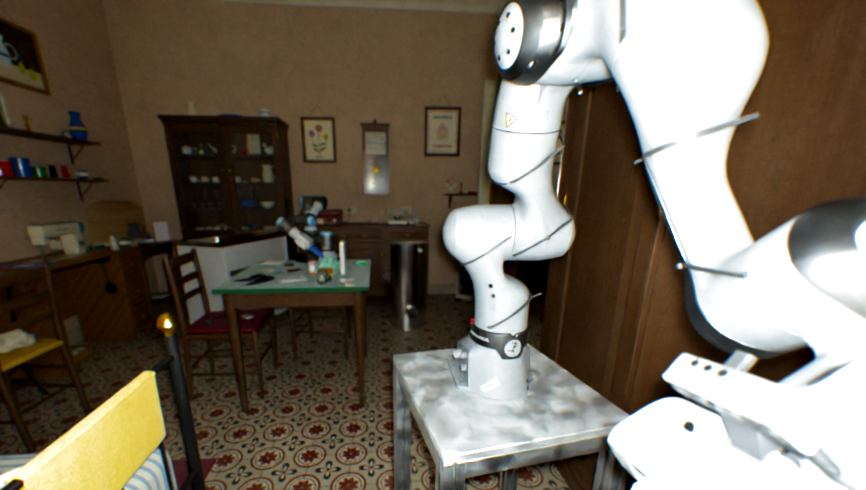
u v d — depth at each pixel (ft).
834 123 3.031
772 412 0.681
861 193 3.227
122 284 9.748
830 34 2.832
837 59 2.889
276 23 11.805
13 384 6.797
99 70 11.093
